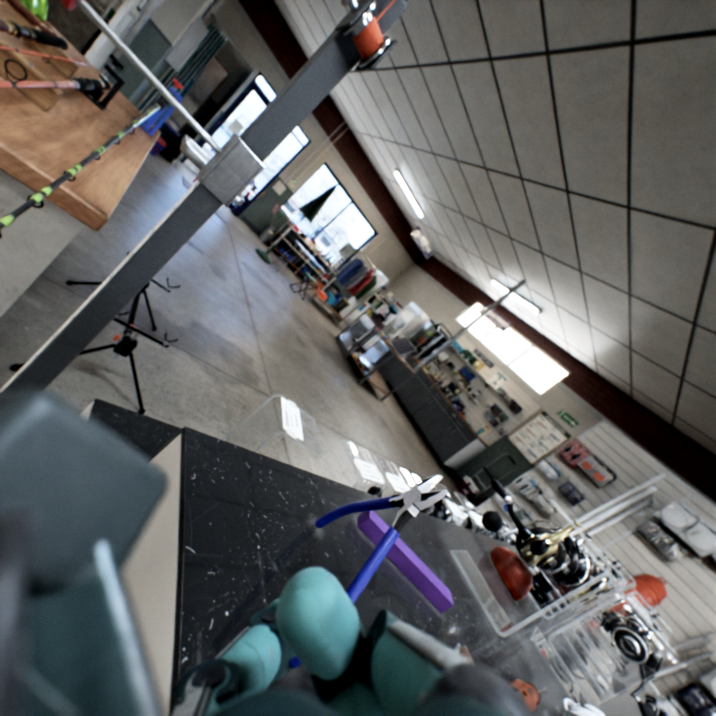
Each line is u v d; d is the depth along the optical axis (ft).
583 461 12.170
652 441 16.551
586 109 7.984
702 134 6.509
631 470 11.882
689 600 9.896
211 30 17.044
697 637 9.540
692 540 9.792
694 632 9.603
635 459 11.967
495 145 11.724
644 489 11.498
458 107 11.908
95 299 1.732
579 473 12.658
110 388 5.012
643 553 10.786
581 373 19.819
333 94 22.005
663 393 14.793
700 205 7.479
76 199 2.028
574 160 9.336
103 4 17.298
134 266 1.704
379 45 1.394
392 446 15.033
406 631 0.291
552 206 11.569
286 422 1.533
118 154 3.192
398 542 1.304
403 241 31.738
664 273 9.676
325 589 0.335
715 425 13.427
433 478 0.836
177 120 20.726
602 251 11.137
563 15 6.996
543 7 7.203
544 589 2.615
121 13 9.196
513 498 12.917
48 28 4.123
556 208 11.470
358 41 1.386
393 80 14.306
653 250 9.385
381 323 20.144
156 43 11.730
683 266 8.986
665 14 5.745
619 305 12.589
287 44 20.515
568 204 10.810
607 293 12.654
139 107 17.596
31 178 1.910
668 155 7.251
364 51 1.406
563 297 15.863
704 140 6.552
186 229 1.687
